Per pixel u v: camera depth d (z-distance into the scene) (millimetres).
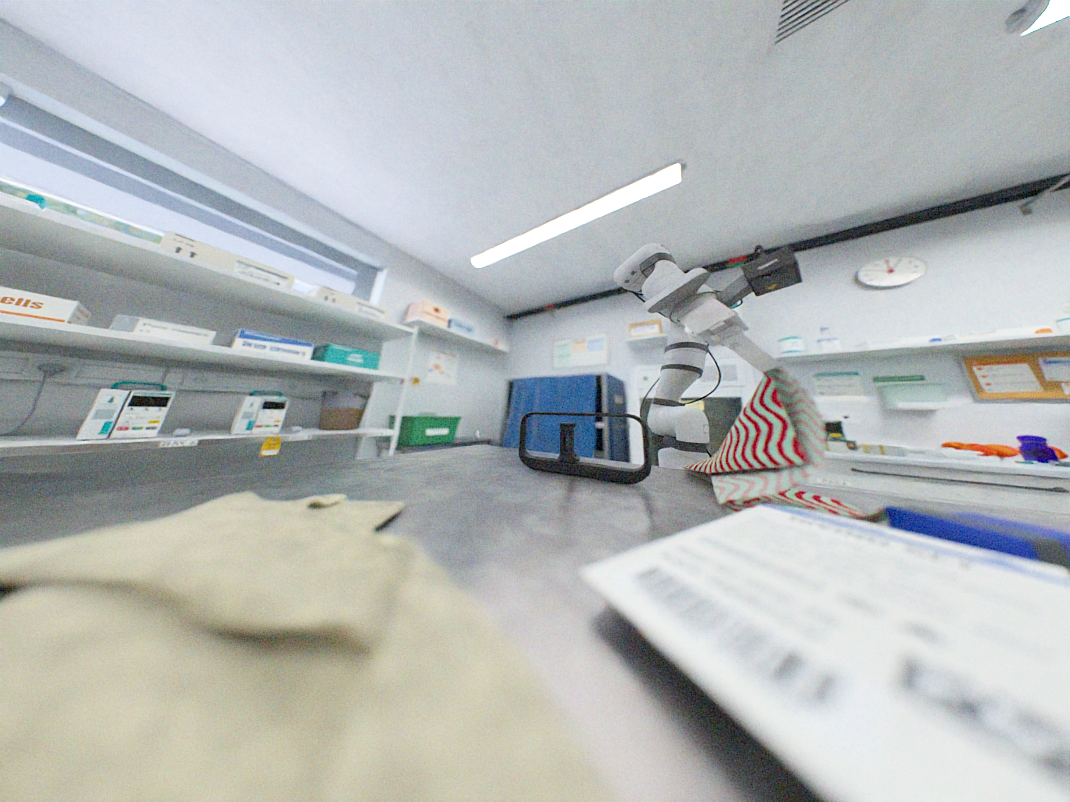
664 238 1760
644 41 840
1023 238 1266
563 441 394
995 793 53
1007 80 910
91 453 888
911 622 99
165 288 1051
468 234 1774
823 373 1534
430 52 880
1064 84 916
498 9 782
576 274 2240
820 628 94
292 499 246
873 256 1543
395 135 1149
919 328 1376
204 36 857
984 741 62
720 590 114
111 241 746
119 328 795
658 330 1905
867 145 1135
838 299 1581
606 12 782
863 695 72
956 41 821
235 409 1178
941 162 1200
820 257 1680
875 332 1460
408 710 63
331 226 1590
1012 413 1164
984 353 1245
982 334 1161
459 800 51
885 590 117
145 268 890
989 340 1113
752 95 972
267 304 1173
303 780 59
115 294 956
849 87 941
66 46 890
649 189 1314
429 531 189
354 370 1235
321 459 1428
